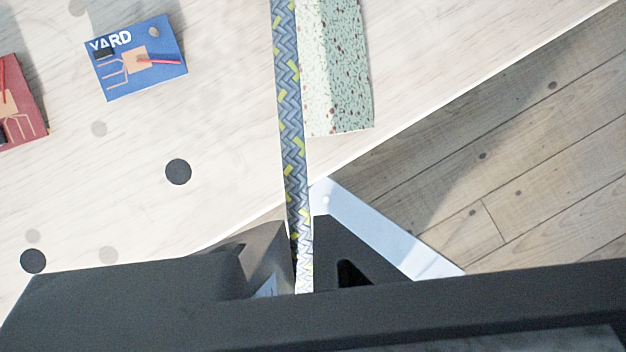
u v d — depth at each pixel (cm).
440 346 5.2
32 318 6.1
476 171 122.6
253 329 5.4
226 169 31.4
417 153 121.8
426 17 30.4
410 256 123.8
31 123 29.9
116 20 30.2
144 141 31.1
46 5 30.0
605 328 5.1
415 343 5.3
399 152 121.7
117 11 30.1
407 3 30.3
